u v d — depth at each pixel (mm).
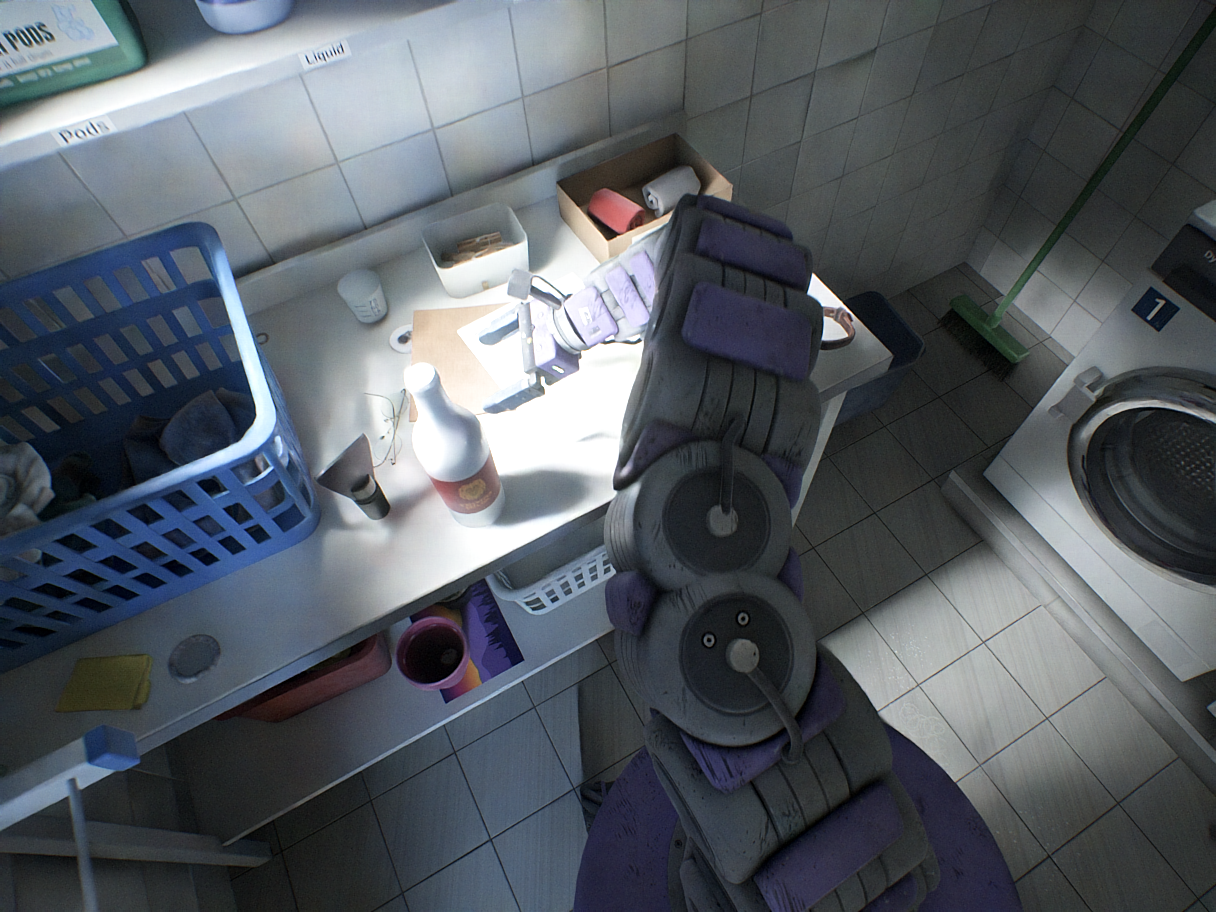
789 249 486
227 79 702
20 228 932
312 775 1432
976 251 2335
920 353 1872
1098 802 1564
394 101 1050
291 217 1105
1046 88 1871
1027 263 2183
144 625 894
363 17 743
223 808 1406
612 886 555
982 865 555
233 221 1065
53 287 863
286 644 877
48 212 935
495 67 1087
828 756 376
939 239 2193
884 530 1908
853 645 1755
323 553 937
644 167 1272
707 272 442
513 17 1044
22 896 1010
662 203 1199
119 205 971
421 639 1494
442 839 1565
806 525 1923
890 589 1825
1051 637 1750
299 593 910
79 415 1063
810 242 1859
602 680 1730
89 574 888
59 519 679
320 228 1143
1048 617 1776
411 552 934
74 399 971
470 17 772
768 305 436
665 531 373
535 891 1510
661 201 1198
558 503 965
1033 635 1754
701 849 400
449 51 1035
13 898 994
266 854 1524
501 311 1138
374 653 1407
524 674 1522
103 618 866
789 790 370
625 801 585
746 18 1248
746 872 372
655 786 590
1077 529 1625
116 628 893
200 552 919
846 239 1933
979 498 1816
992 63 1678
